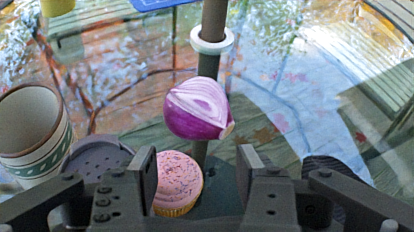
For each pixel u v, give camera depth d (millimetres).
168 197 231
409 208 62
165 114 293
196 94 310
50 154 206
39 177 211
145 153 128
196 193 245
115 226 53
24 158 187
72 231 91
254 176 109
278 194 72
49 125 277
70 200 89
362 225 70
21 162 189
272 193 73
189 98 311
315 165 295
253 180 106
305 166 294
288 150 1204
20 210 66
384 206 67
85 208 91
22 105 243
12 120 240
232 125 298
